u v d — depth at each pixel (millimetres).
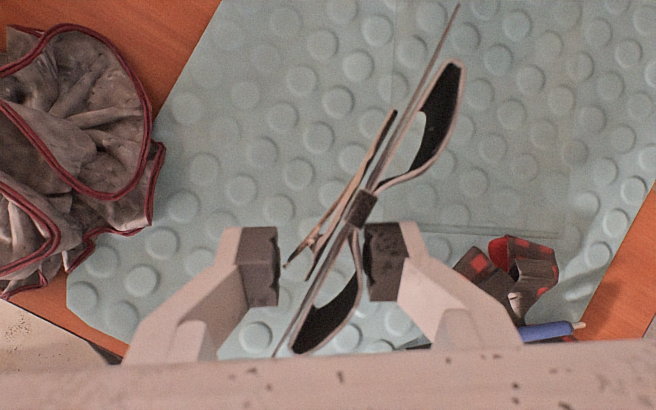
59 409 50
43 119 195
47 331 322
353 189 99
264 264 87
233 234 95
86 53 226
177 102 237
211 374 55
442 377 54
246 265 87
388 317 257
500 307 74
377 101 250
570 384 53
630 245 278
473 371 55
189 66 236
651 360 57
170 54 238
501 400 51
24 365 321
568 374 55
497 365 56
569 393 52
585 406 51
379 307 256
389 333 258
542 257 249
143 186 232
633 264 279
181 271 242
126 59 226
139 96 222
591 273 272
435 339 78
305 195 248
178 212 240
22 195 184
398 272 91
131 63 236
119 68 230
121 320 239
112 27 234
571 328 237
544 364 56
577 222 269
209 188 241
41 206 188
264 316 248
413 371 55
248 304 96
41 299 237
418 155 120
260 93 242
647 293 281
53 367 323
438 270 84
